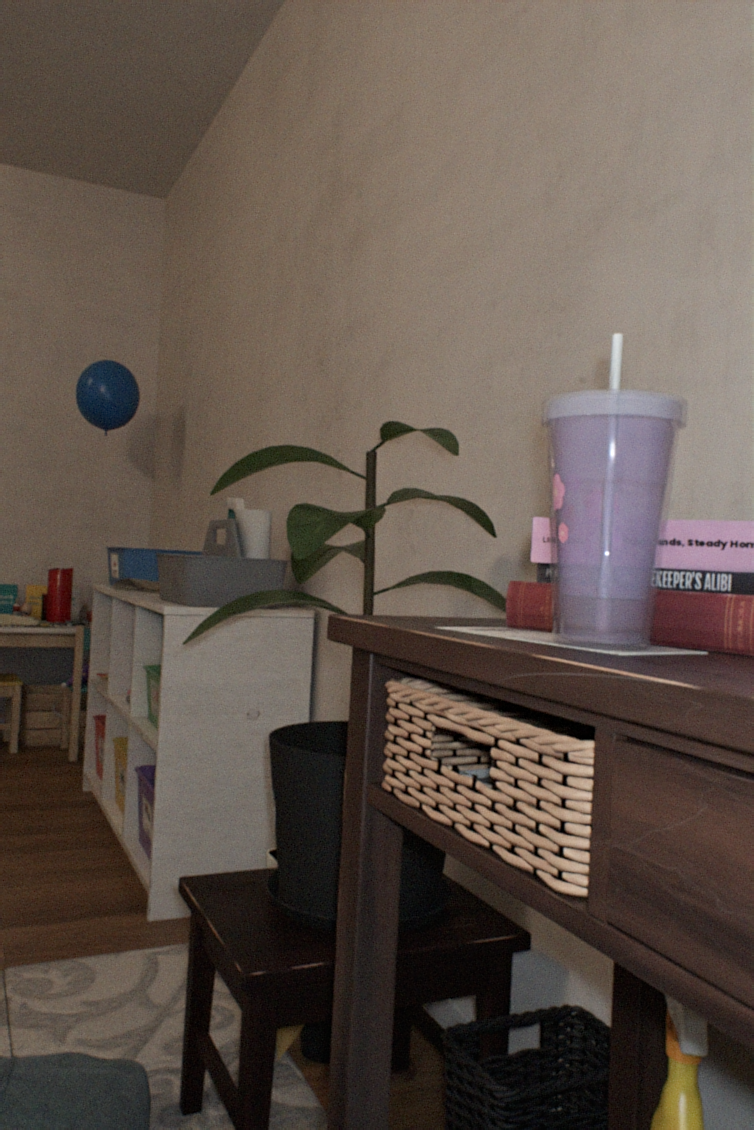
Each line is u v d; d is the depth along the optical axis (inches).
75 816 110.59
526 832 24.07
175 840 81.17
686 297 44.67
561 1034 47.84
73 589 157.21
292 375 97.87
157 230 166.73
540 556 30.37
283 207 103.49
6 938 75.74
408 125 74.48
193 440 138.39
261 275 110.08
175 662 80.89
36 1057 47.86
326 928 46.95
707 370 43.15
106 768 108.32
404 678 33.05
